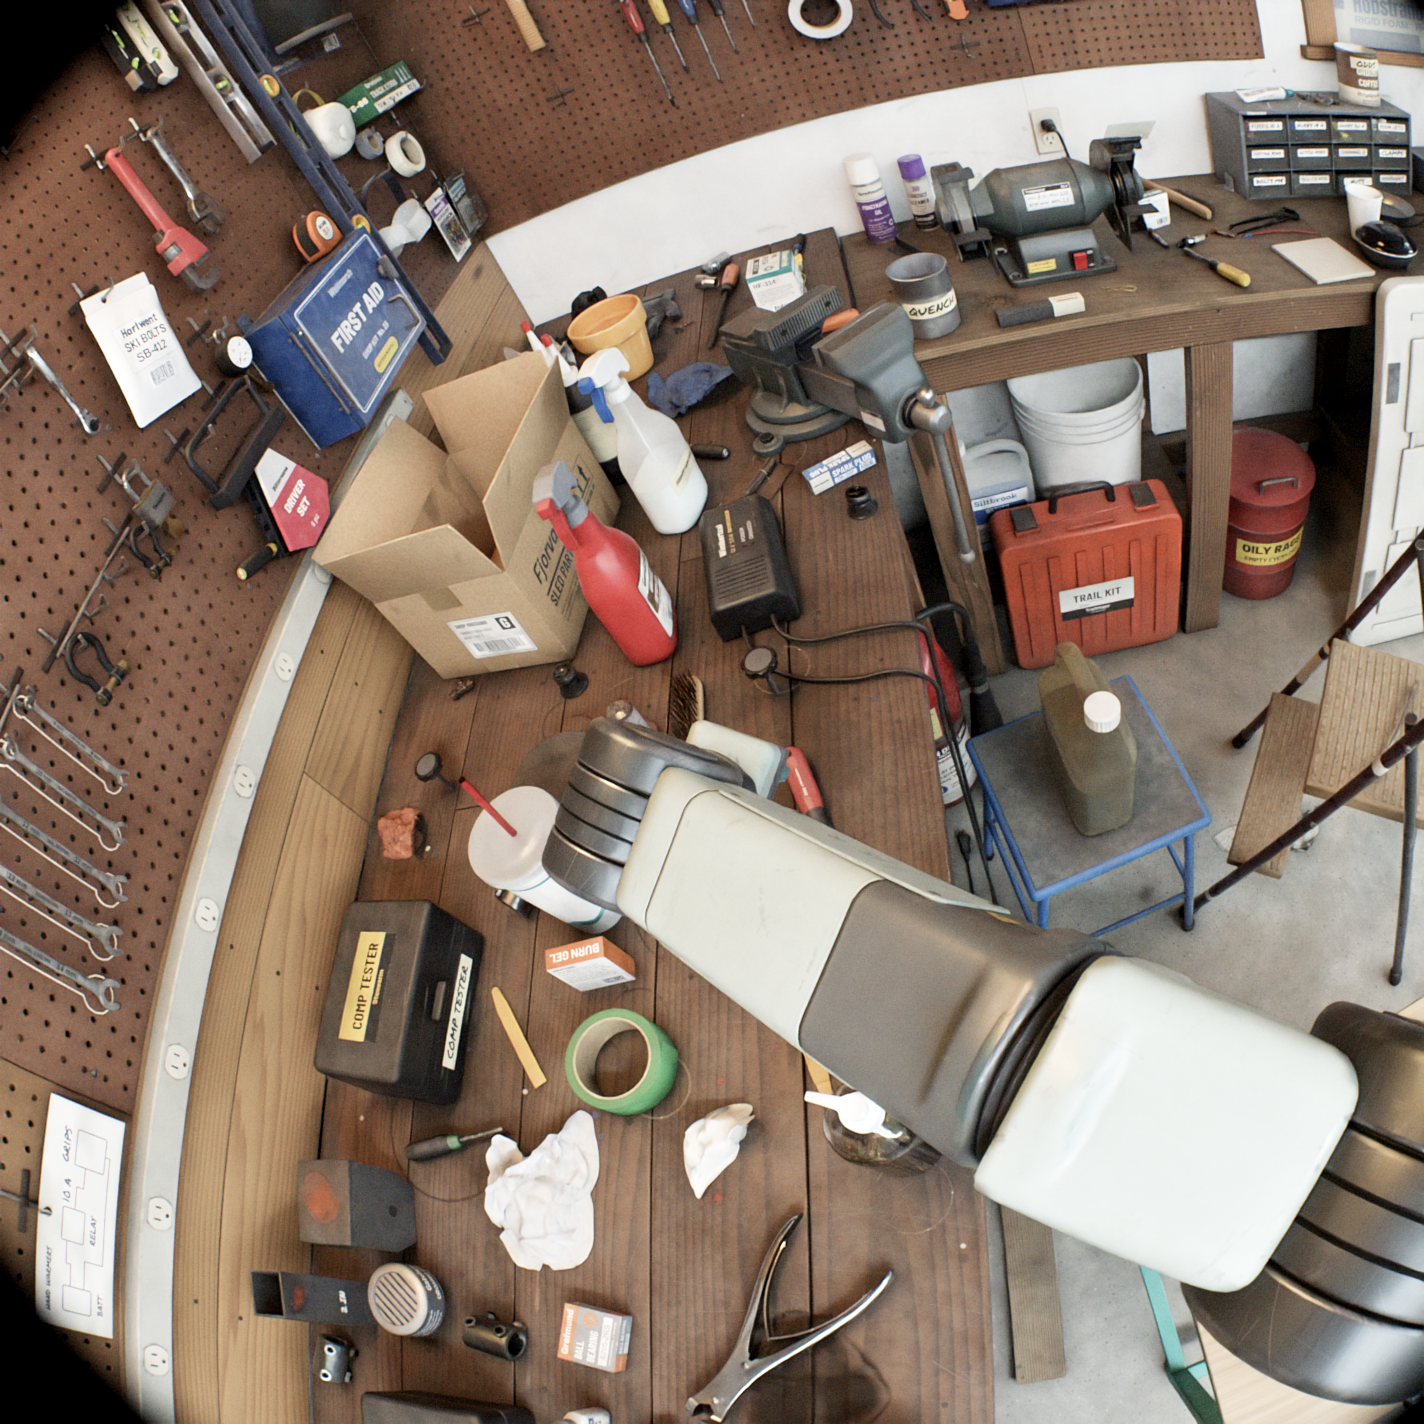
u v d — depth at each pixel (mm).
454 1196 707
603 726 351
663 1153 683
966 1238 563
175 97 710
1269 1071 157
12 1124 419
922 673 889
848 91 1380
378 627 1133
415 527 1107
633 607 947
